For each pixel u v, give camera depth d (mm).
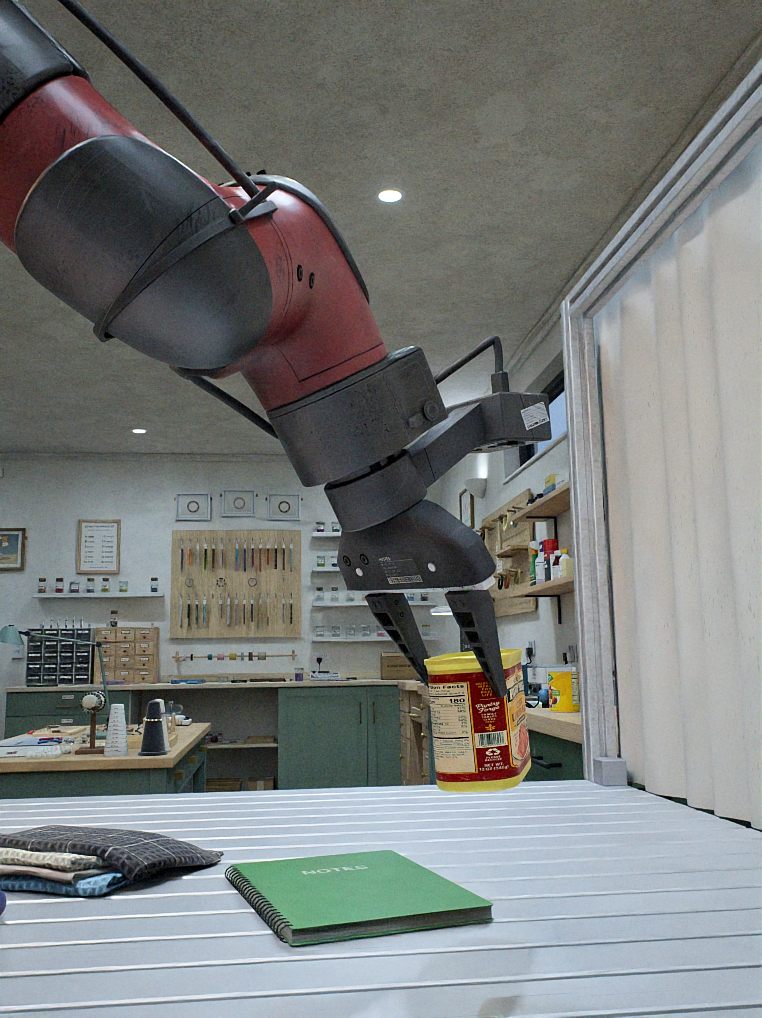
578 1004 495
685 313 1161
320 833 994
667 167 2930
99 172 384
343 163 2917
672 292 1213
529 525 4525
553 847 905
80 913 690
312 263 486
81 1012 495
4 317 4167
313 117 2667
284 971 555
